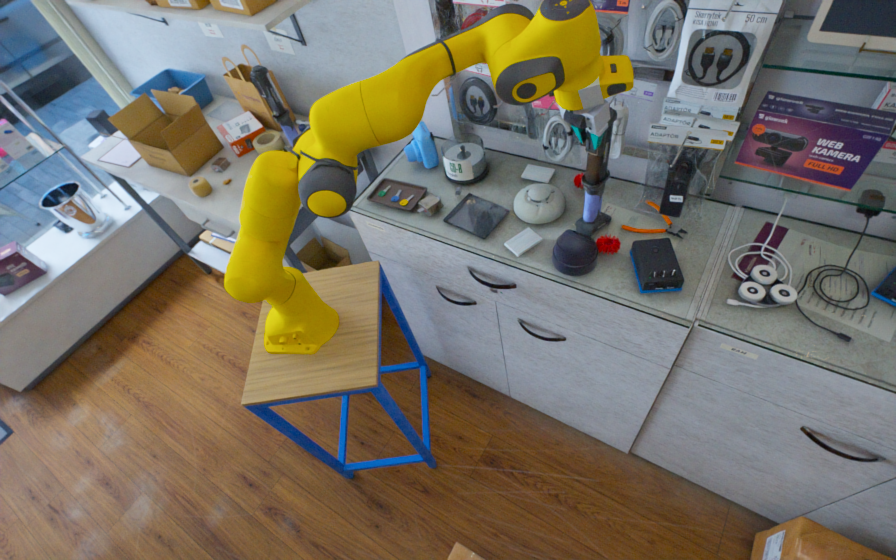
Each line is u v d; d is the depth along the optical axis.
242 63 1.844
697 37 0.791
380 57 1.475
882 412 0.882
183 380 2.320
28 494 2.084
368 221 1.387
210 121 2.045
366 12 1.366
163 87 2.207
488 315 1.444
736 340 0.945
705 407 1.204
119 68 2.588
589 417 1.644
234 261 0.982
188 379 2.318
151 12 1.552
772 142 0.884
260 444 2.037
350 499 1.828
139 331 2.575
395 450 1.917
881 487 1.065
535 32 0.678
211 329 2.493
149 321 2.609
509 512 1.703
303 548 1.749
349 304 1.354
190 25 1.899
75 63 4.960
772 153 0.899
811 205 1.082
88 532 1.930
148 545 1.855
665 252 1.037
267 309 1.397
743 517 1.570
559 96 0.785
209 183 1.702
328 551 1.728
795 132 0.847
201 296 2.658
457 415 1.963
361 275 1.415
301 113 1.962
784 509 1.412
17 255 2.235
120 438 2.178
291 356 1.277
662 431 1.447
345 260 2.136
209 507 1.906
